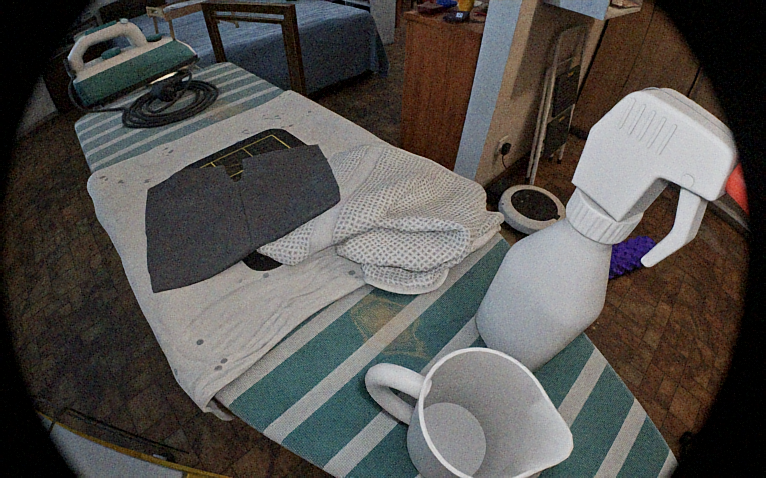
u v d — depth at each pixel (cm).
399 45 328.1
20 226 161.3
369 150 41.7
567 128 173.5
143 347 118.8
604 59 174.9
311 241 31.4
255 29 206.2
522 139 172.7
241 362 26.5
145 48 62.8
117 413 102.3
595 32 161.5
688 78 144.5
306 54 215.2
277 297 30.9
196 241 35.1
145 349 118.3
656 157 11.7
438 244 31.1
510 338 24.0
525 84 135.2
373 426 23.9
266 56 199.2
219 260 33.2
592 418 23.8
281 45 202.0
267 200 38.9
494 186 166.0
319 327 29.1
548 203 159.1
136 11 267.3
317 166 43.1
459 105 142.3
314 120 51.6
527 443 16.4
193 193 39.5
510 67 117.2
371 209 32.2
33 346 115.3
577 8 98.4
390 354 27.6
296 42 136.6
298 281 32.0
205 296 30.9
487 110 130.3
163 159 45.5
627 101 12.0
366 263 31.0
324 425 23.9
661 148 11.3
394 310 30.2
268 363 27.0
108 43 262.6
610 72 176.5
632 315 128.2
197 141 48.3
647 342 120.1
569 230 17.1
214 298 30.7
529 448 16.0
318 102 243.5
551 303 19.1
